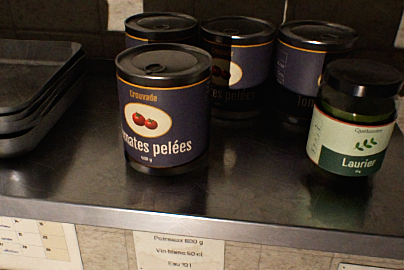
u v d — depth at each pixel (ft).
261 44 1.592
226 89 1.675
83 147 1.532
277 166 1.448
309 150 1.377
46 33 2.089
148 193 1.300
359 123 1.208
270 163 1.464
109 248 2.912
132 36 1.647
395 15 1.818
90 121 1.712
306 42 1.528
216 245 2.735
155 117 1.254
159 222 1.244
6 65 1.937
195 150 1.371
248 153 1.519
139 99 1.237
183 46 1.448
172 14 1.863
